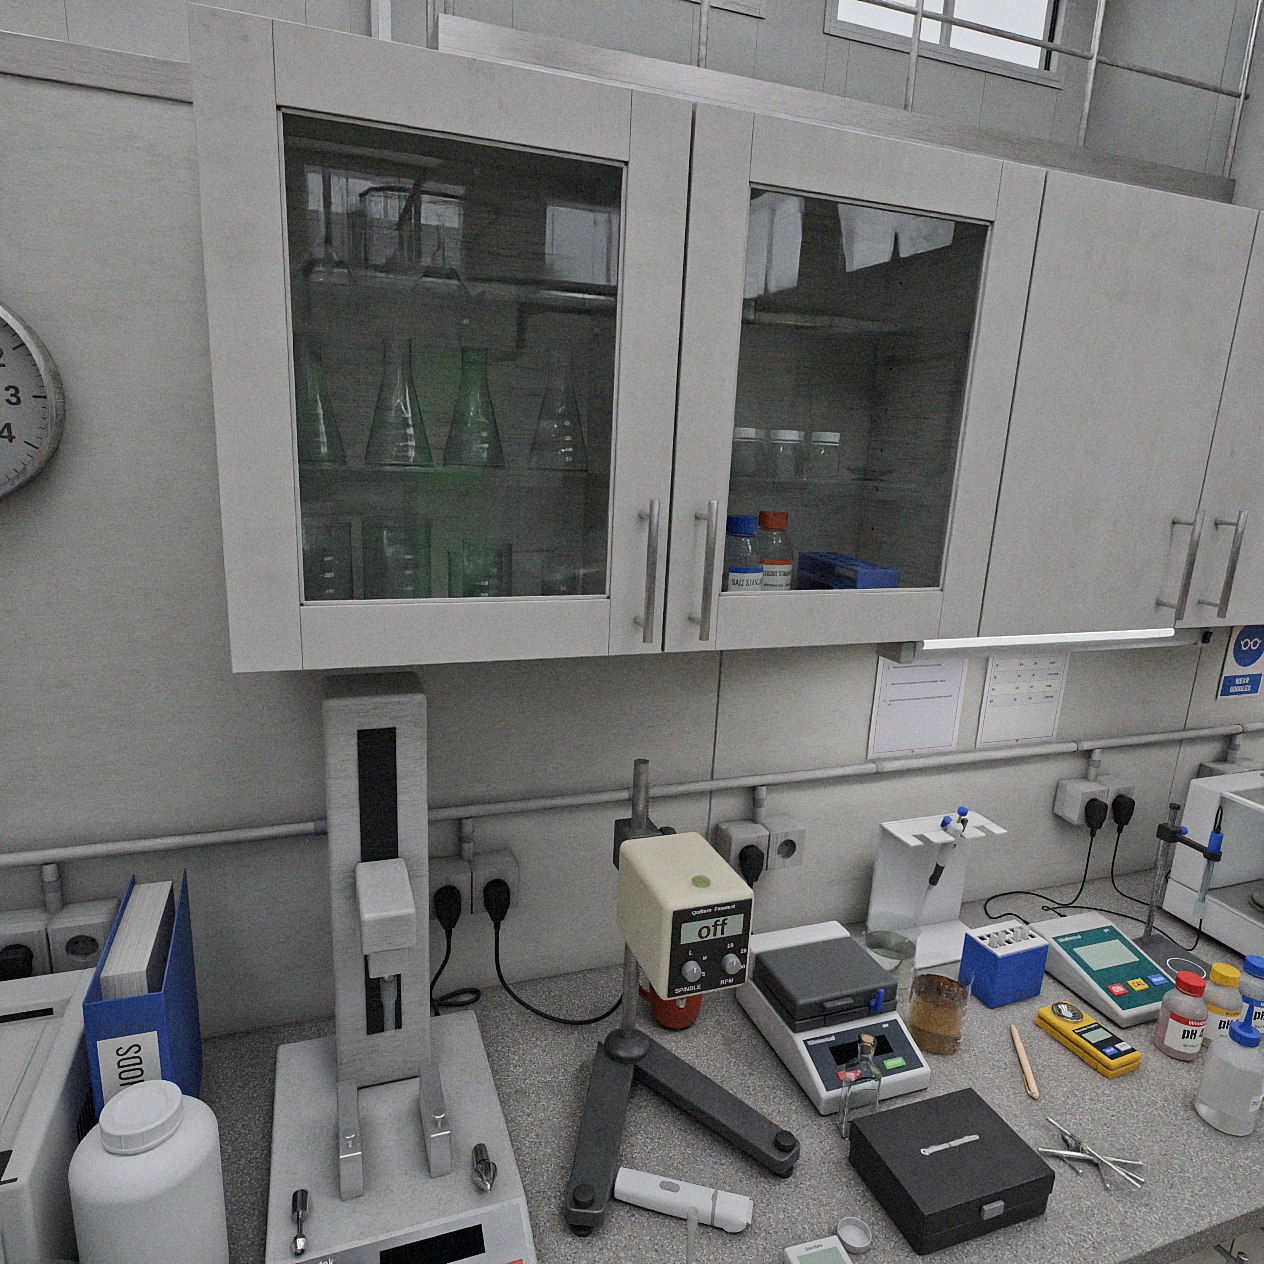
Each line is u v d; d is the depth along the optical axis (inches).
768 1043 53.28
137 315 41.65
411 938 37.43
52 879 45.54
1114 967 59.69
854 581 51.27
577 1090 48.76
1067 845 73.80
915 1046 50.81
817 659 60.21
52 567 42.99
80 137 39.25
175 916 42.11
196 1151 34.10
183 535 44.66
